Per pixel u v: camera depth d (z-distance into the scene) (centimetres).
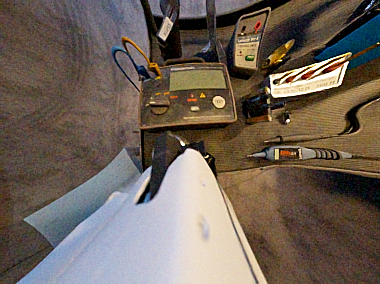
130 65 111.2
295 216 106.6
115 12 112.1
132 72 111.0
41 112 110.4
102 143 109.5
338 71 20.8
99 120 110.1
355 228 106.6
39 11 111.9
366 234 106.5
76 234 22.9
